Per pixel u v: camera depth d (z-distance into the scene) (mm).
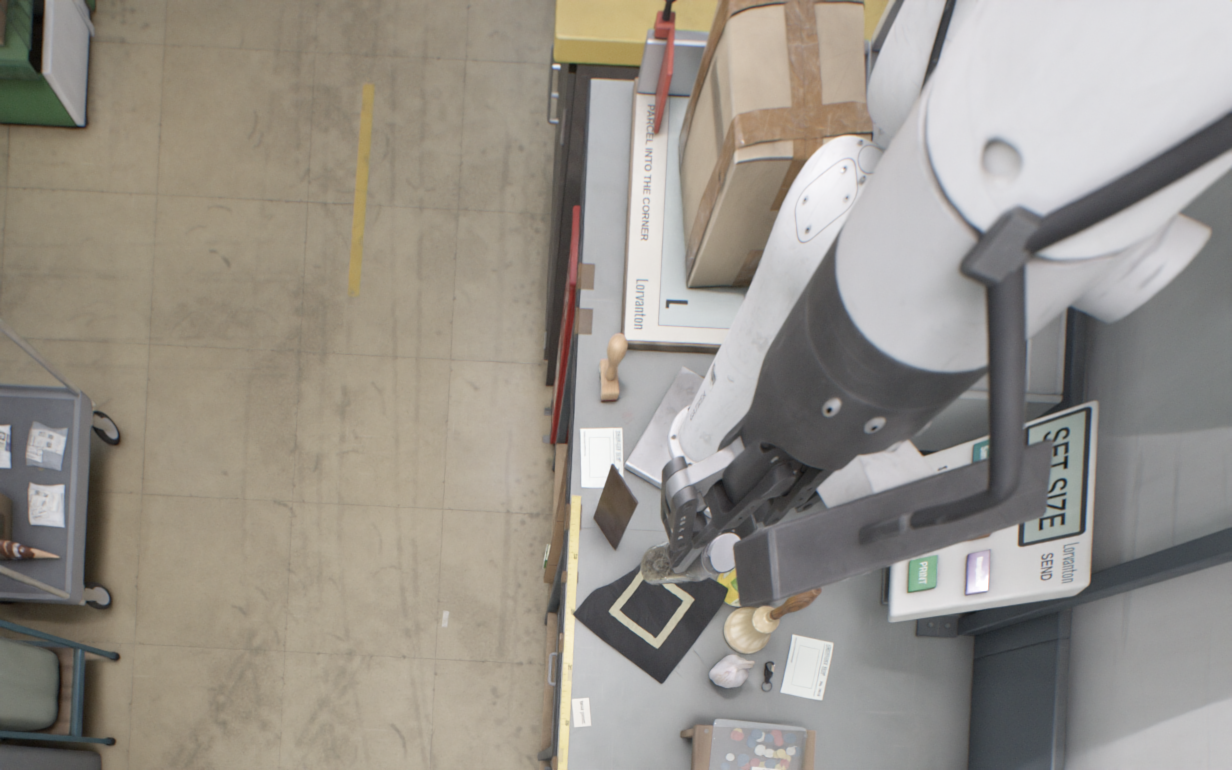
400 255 1552
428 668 1552
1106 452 570
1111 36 79
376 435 1552
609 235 692
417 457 1552
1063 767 582
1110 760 551
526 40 1552
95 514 1552
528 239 1552
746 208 579
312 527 1552
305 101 1552
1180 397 508
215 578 1552
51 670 1356
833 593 692
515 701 1552
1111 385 568
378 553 1552
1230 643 463
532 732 1552
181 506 1552
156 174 1552
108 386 1552
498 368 1552
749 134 533
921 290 118
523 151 1552
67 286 1552
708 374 569
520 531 1552
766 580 171
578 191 1028
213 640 1552
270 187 1552
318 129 1552
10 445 1400
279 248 1552
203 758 1552
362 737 1552
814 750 626
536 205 1552
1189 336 503
